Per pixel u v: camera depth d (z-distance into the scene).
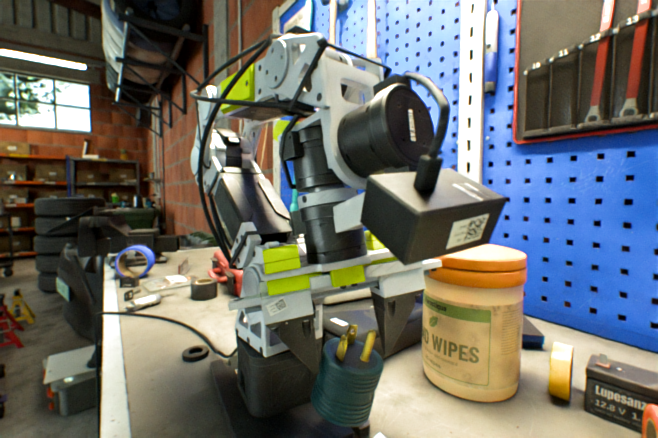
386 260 0.302
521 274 0.372
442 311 0.391
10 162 5.535
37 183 5.397
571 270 0.577
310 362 0.289
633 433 0.329
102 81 6.220
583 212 0.559
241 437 0.307
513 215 0.656
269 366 0.333
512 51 0.690
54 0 5.676
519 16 0.627
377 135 0.214
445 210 0.156
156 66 3.192
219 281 0.813
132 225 3.866
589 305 0.557
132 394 0.388
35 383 1.901
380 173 0.247
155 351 0.493
